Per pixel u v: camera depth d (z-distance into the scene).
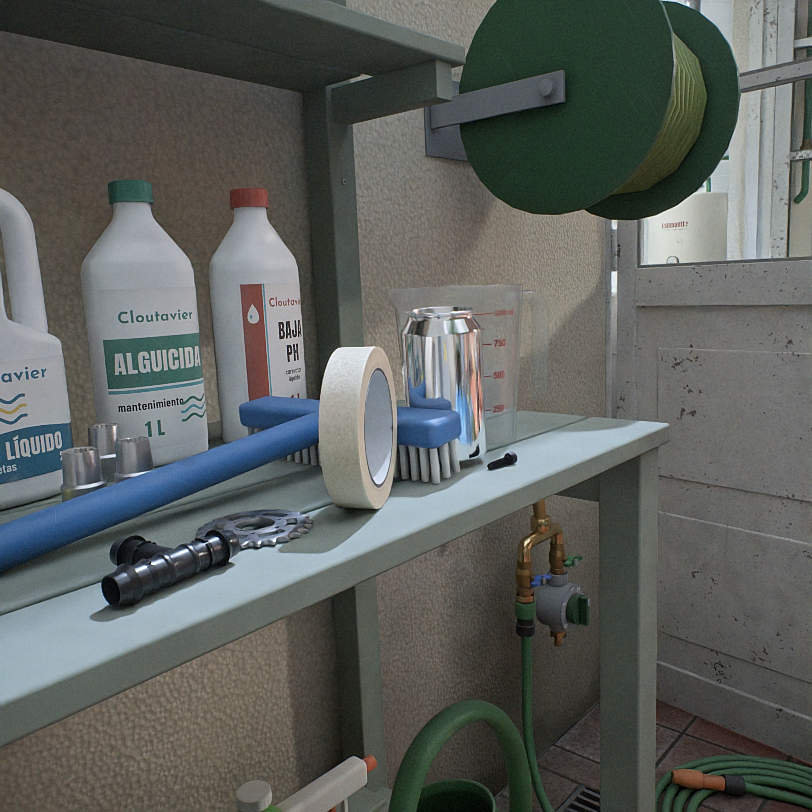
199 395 0.699
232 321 0.724
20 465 0.562
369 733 1.089
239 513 0.512
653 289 1.614
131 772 0.867
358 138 1.063
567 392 1.561
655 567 0.792
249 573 0.415
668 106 0.955
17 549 0.424
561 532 1.377
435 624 1.280
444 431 0.572
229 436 0.750
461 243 1.258
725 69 1.125
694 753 1.569
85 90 0.771
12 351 0.553
